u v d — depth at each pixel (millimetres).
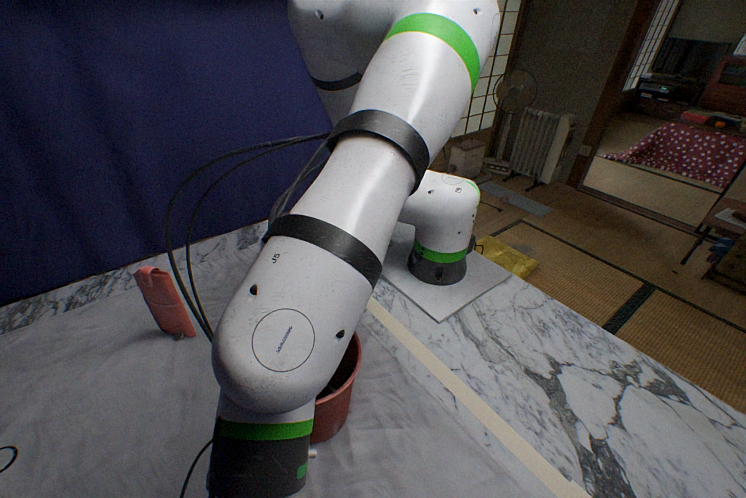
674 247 2328
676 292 1966
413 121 330
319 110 1035
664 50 4783
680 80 4720
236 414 339
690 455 566
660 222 2585
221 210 987
